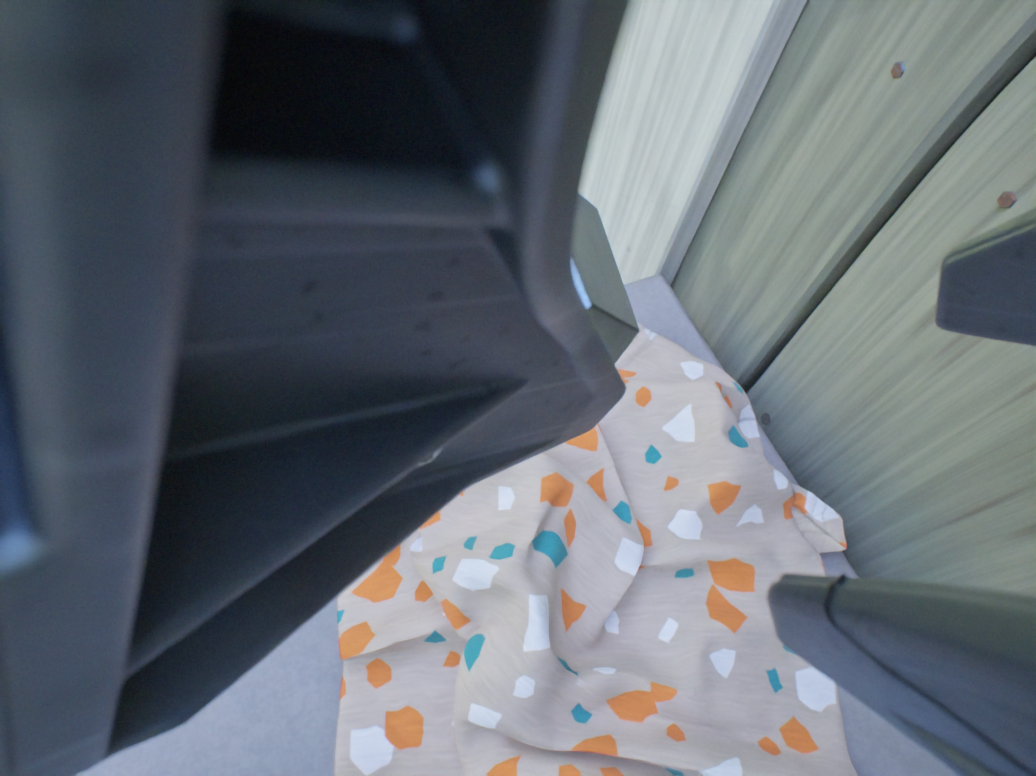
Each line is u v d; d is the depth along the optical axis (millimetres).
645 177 467
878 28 303
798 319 413
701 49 377
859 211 338
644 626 335
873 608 56
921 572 374
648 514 363
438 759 312
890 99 306
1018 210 273
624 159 485
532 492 332
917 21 288
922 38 288
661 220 464
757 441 400
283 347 54
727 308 460
